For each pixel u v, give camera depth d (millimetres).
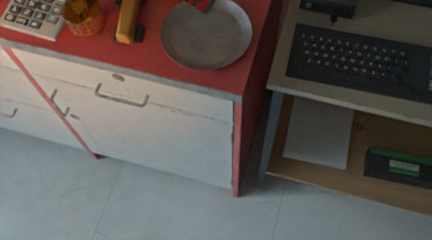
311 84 902
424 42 941
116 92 1037
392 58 904
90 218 1547
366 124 1506
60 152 1661
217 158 1250
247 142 1368
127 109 1112
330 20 943
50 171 1629
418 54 905
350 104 884
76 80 1040
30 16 912
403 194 1395
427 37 947
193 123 1072
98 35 909
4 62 1066
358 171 1432
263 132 1677
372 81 880
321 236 1500
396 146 1468
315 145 1463
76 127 1363
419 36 948
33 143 1681
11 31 919
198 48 884
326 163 1435
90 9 884
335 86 899
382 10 982
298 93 903
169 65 872
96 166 1633
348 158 1453
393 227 1507
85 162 1641
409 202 1383
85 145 1515
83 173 1622
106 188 1594
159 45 894
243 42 881
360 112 1527
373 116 1519
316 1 947
